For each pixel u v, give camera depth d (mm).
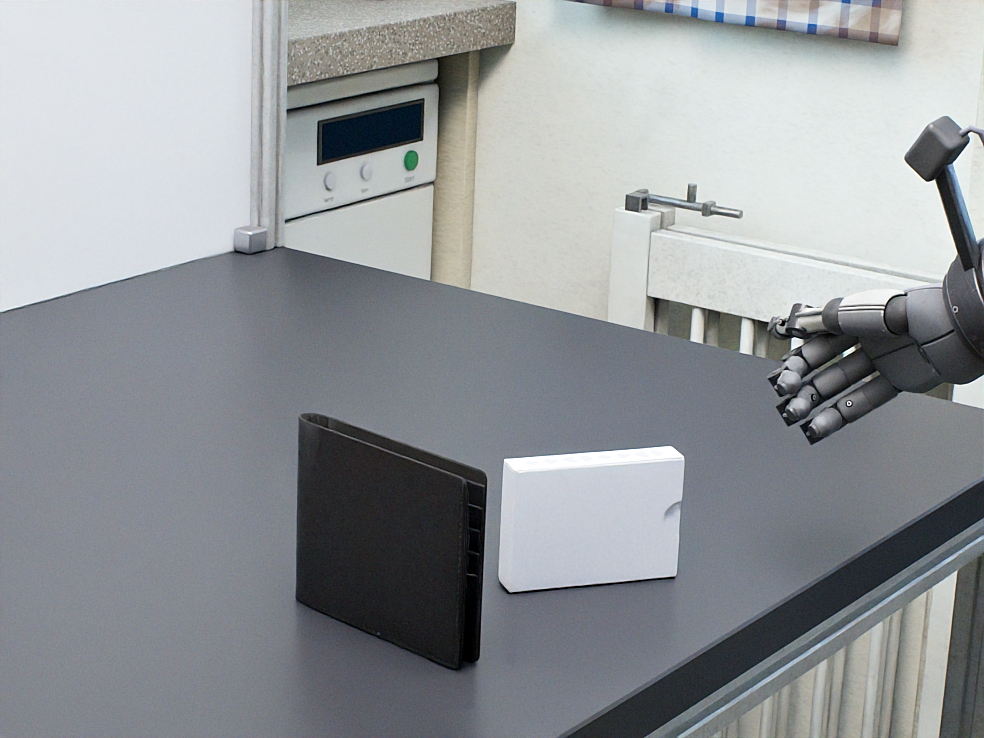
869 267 2006
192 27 1699
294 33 1981
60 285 1643
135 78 1662
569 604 1153
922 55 1985
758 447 1394
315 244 2149
